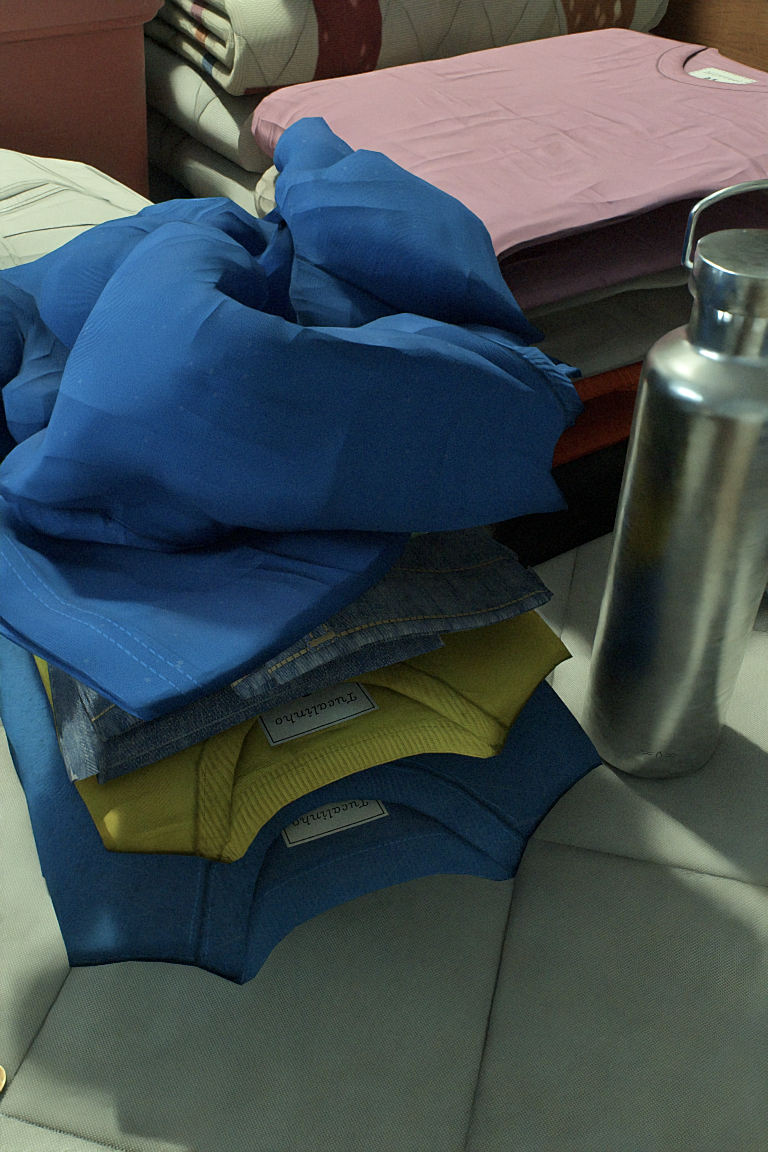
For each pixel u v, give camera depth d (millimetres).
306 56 929
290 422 329
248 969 431
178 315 321
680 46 870
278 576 345
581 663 661
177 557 364
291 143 455
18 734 532
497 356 382
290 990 491
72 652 312
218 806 409
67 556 368
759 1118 447
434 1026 478
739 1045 471
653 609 511
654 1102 452
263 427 324
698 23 1259
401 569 465
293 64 930
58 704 444
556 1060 466
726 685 547
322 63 942
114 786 422
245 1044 472
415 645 457
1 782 589
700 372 440
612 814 569
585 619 694
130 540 354
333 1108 450
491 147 693
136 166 1002
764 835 558
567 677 651
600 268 659
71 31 882
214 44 955
